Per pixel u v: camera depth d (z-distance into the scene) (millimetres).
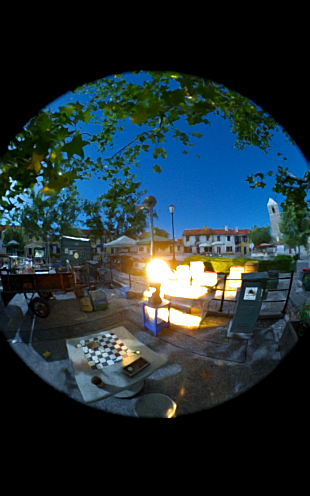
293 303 590
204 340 1250
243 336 934
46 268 3032
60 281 1724
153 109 441
